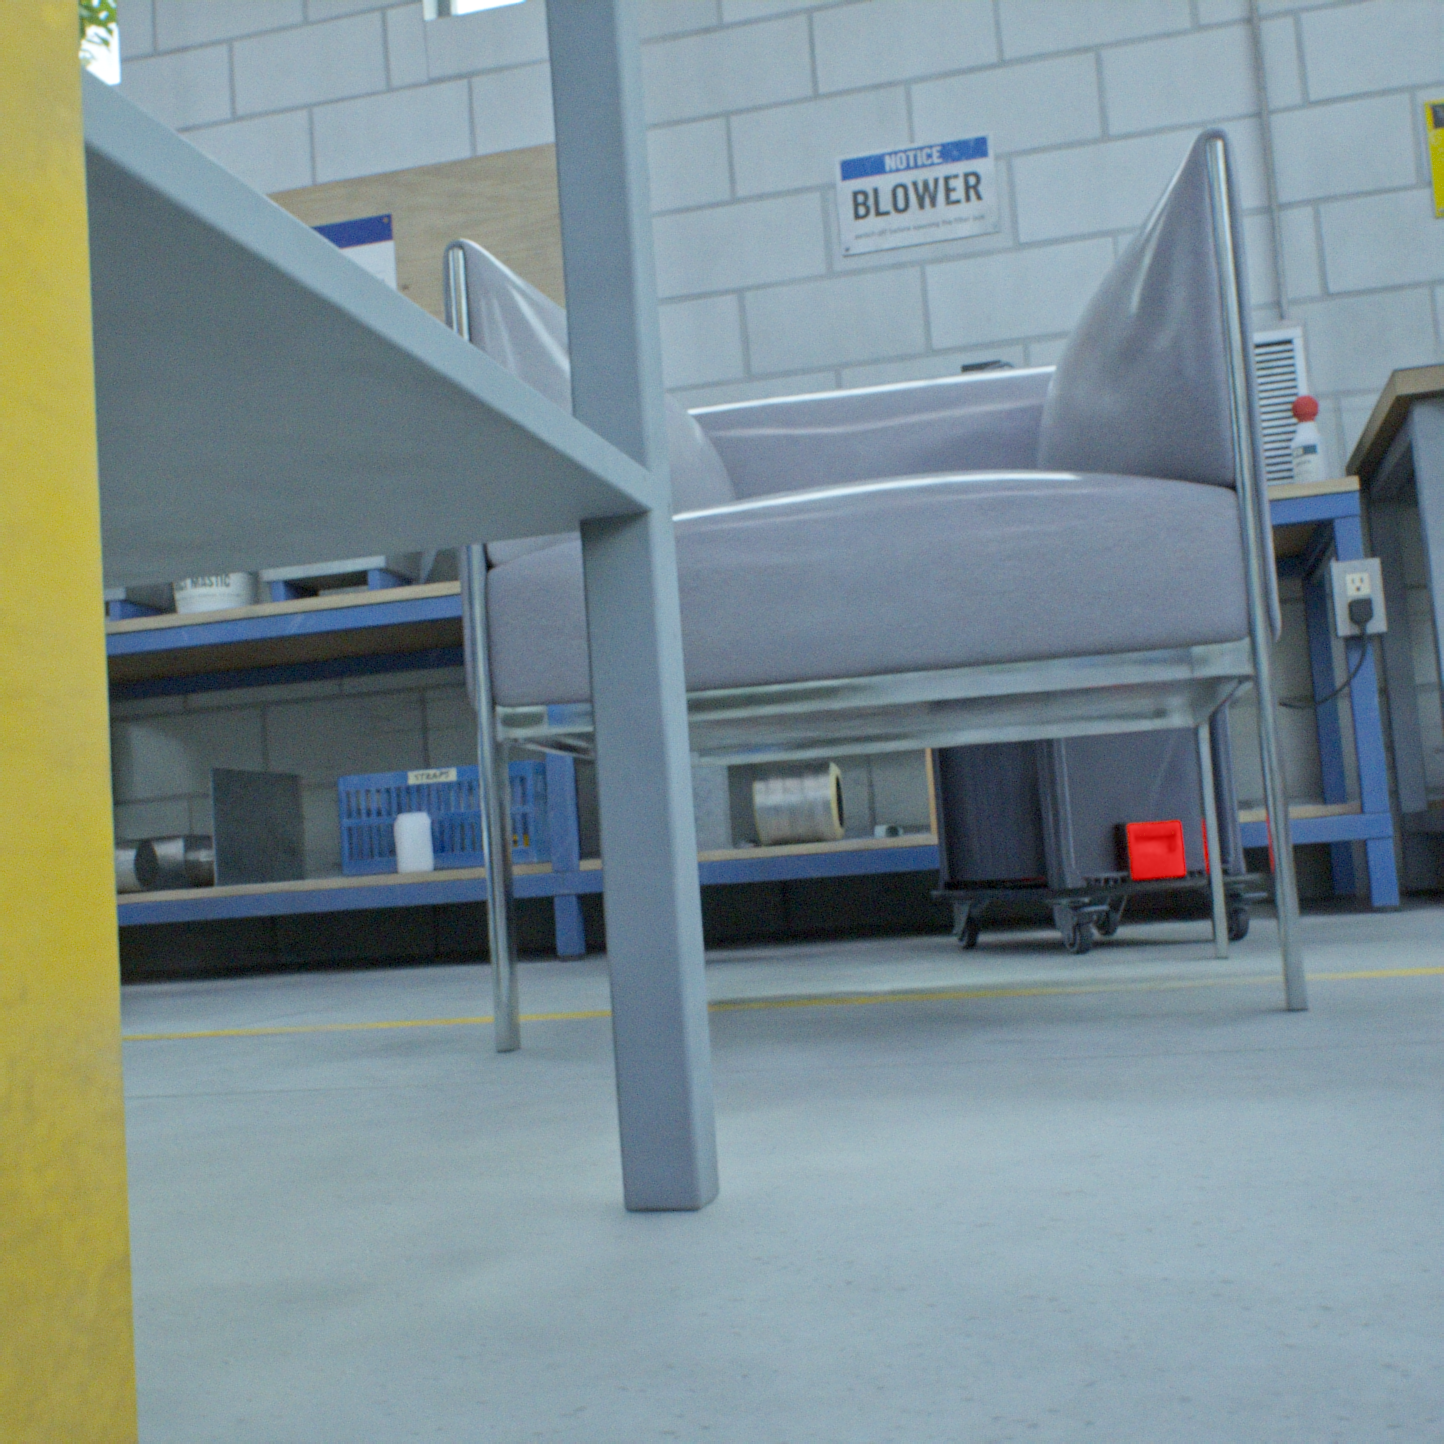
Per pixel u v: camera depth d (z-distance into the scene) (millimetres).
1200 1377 457
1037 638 1415
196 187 396
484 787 1497
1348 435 3442
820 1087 1103
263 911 3200
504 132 3933
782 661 1454
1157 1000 1535
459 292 1533
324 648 3713
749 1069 1230
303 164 4054
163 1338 577
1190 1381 454
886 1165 806
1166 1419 426
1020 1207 690
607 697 751
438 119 3976
